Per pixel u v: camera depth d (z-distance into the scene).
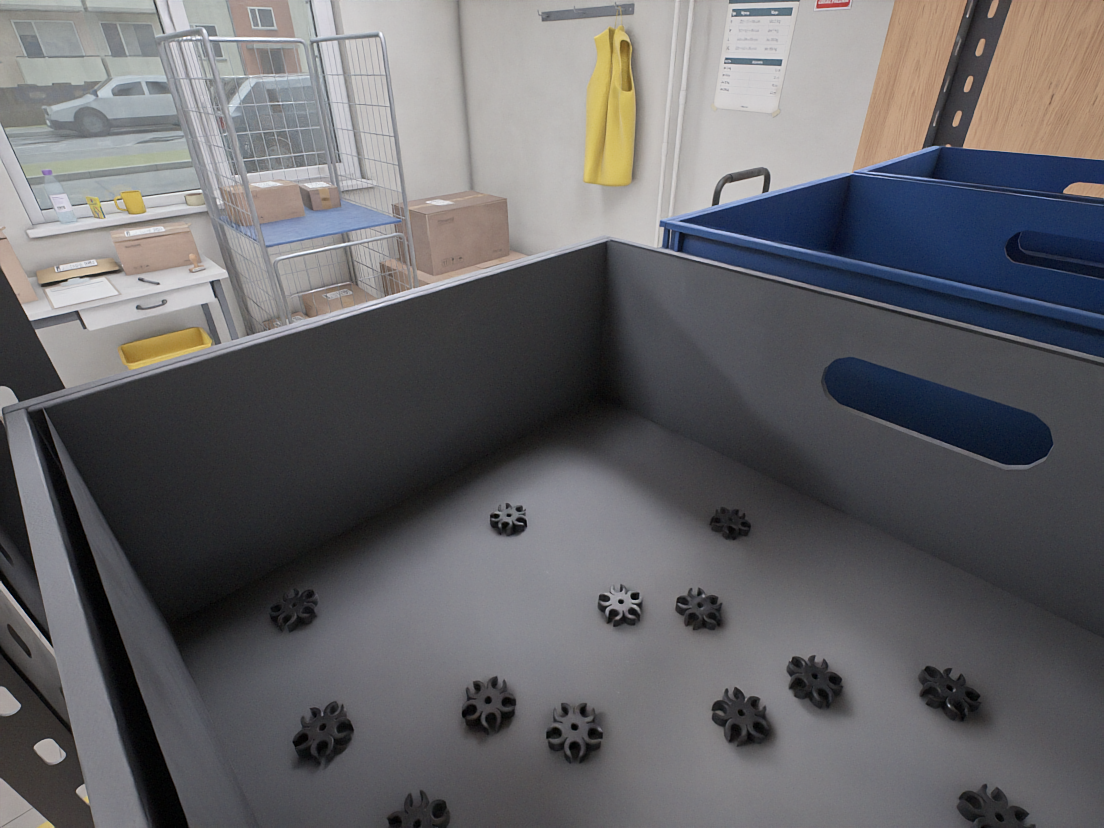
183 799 0.082
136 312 2.311
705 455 0.329
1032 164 0.654
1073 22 1.432
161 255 2.468
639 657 0.217
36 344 0.190
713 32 2.272
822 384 0.269
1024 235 0.685
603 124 2.710
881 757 0.185
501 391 0.318
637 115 2.675
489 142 3.522
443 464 0.307
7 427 0.163
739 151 2.377
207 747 0.144
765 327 0.279
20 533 0.207
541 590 0.245
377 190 3.375
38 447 0.157
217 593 0.240
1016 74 1.546
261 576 0.253
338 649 0.221
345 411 0.251
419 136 3.426
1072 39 1.445
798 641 0.223
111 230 2.575
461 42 3.372
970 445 0.289
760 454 0.310
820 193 0.501
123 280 2.370
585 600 0.241
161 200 2.738
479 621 0.232
